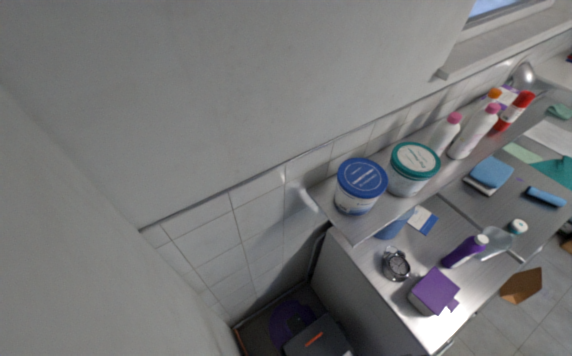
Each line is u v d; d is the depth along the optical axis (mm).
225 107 552
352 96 774
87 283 308
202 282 1079
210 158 630
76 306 266
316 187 1013
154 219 669
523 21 1214
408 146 946
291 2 474
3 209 232
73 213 360
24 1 300
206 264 987
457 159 1112
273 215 1015
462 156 1096
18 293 203
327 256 1504
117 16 354
